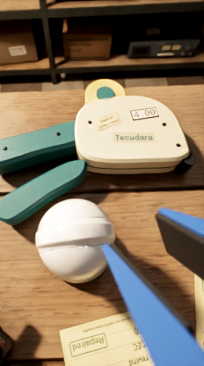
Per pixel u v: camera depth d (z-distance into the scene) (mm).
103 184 251
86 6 1102
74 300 207
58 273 145
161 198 243
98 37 1304
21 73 1467
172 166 237
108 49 1373
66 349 192
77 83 1564
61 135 241
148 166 234
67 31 1302
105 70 1463
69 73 1603
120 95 257
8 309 205
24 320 202
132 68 1453
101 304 205
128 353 189
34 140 239
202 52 1455
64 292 210
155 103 249
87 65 1437
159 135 233
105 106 249
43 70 1449
